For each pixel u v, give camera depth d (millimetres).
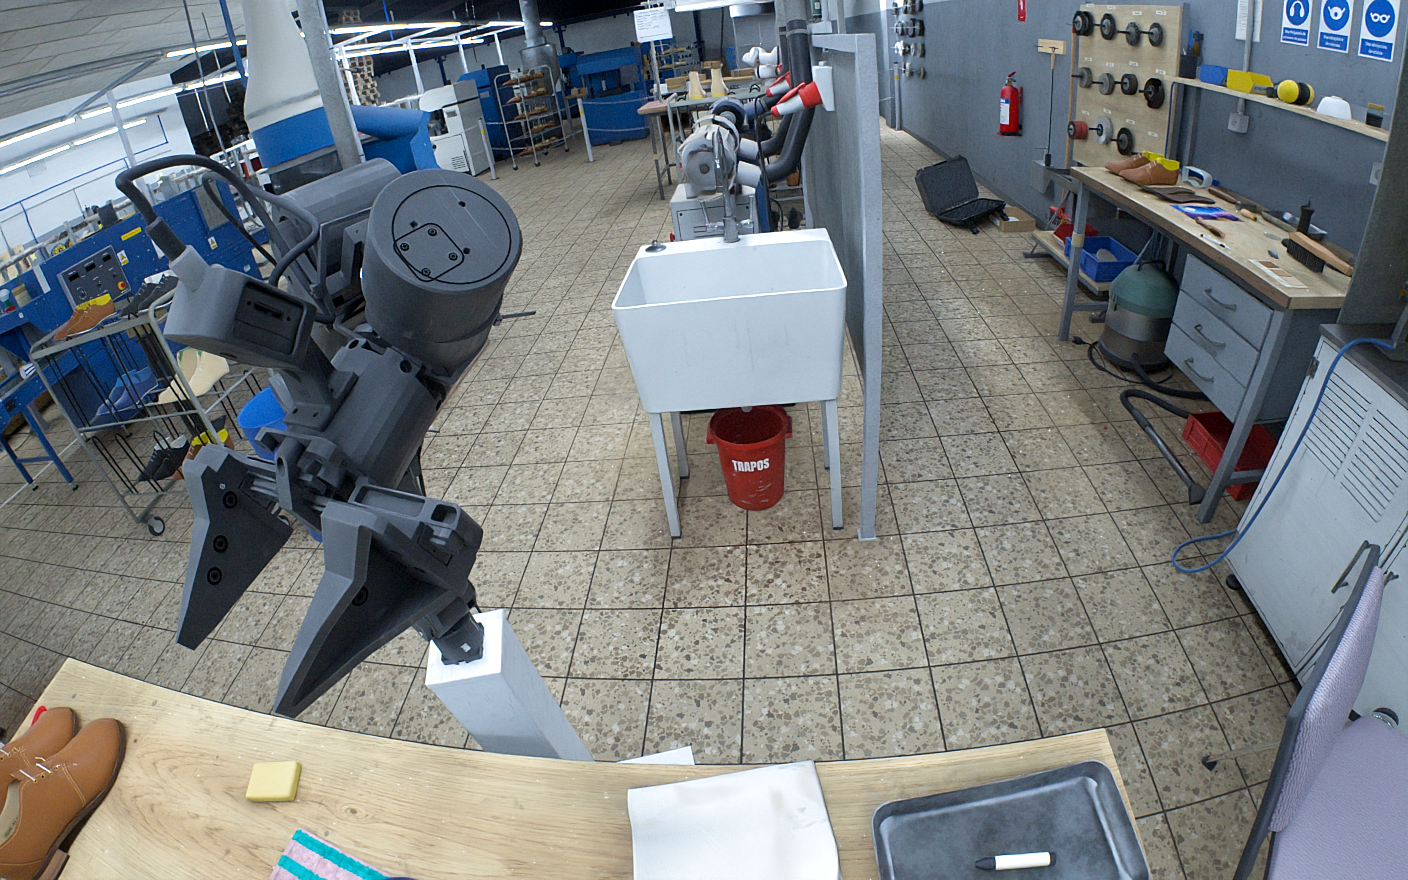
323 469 224
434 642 674
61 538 2394
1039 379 2500
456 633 668
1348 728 656
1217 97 1952
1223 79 1693
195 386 1913
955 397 2475
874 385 1573
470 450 2613
